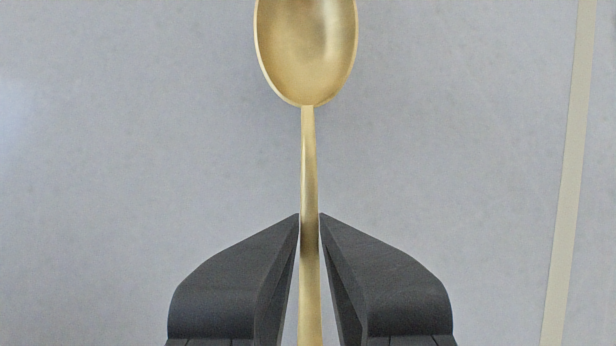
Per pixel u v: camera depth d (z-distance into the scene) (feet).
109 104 0.518
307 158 0.440
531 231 0.542
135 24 0.538
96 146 0.509
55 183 0.497
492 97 0.567
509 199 0.546
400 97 0.555
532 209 0.547
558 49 0.589
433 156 0.546
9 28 0.522
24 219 0.487
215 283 0.238
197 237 0.503
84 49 0.527
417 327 0.220
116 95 0.521
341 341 0.333
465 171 0.547
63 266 0.483
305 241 0.434
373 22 0.569
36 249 0.483
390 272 0.255
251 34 0.550
